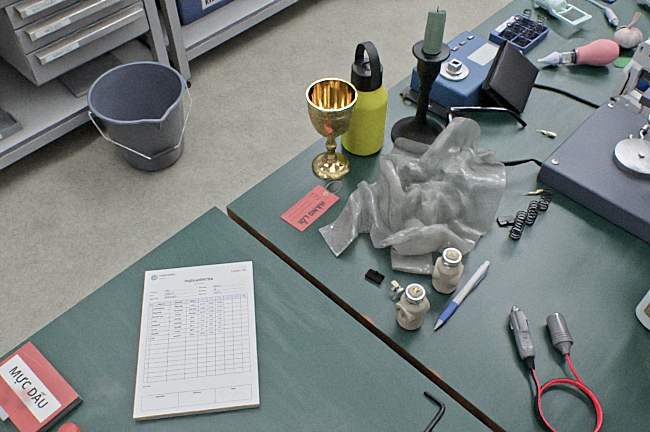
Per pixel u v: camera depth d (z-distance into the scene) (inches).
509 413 29.48
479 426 28.28
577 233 36.58
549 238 36.34
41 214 77.68
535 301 33.53
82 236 75.38
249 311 31.78
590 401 29.86
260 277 33.63
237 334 30.92
